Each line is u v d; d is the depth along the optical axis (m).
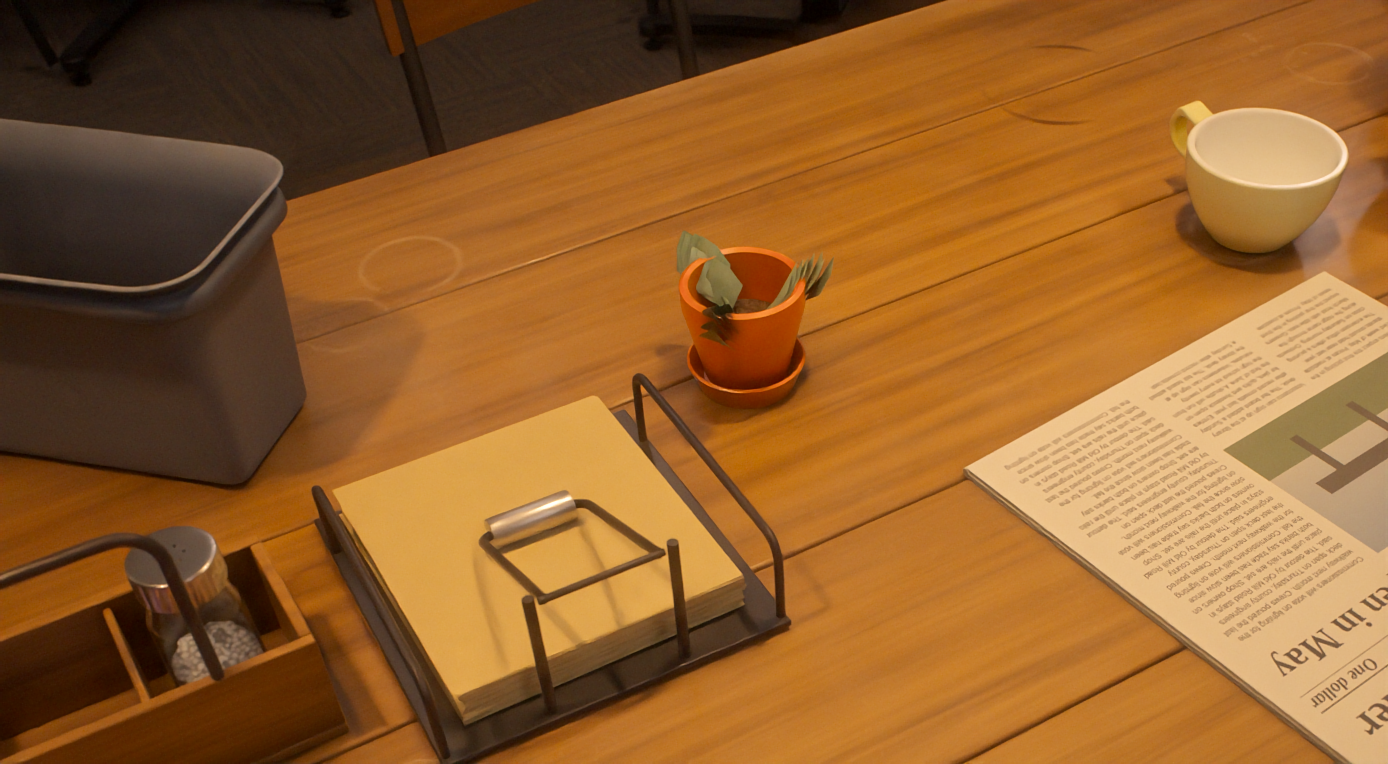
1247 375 0.871
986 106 1.090
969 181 1.023
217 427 0.787
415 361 0.898
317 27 3.210
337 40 3.170
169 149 0.791
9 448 0.837
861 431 0.850
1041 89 1.106
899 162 1.040
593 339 0.910
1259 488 0.807
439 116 2.954
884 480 0.822
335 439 0.851
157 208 0.807
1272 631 0.738
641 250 0.973
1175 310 0.923
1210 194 0.925
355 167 2.832
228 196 0.792
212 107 2.989
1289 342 0.891
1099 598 0.761
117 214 0.815
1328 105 1.085
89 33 3.066
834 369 0.888
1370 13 1.178
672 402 0.869
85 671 0.701
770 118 1.082
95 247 0.832
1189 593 0.755
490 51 3.129
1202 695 0.718
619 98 2.993
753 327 0.816
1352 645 0.731
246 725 0.673
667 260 0.965
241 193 0.790
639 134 1.070
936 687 0.723
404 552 0.752
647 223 0.995
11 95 3.031
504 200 1.015
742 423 0.856
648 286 0.946
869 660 0.735
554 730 0.708
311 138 2.904
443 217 1.002
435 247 0.978
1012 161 1.039
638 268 0.959
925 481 0.821
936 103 1.094
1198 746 0.697
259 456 0.826
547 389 0.879
